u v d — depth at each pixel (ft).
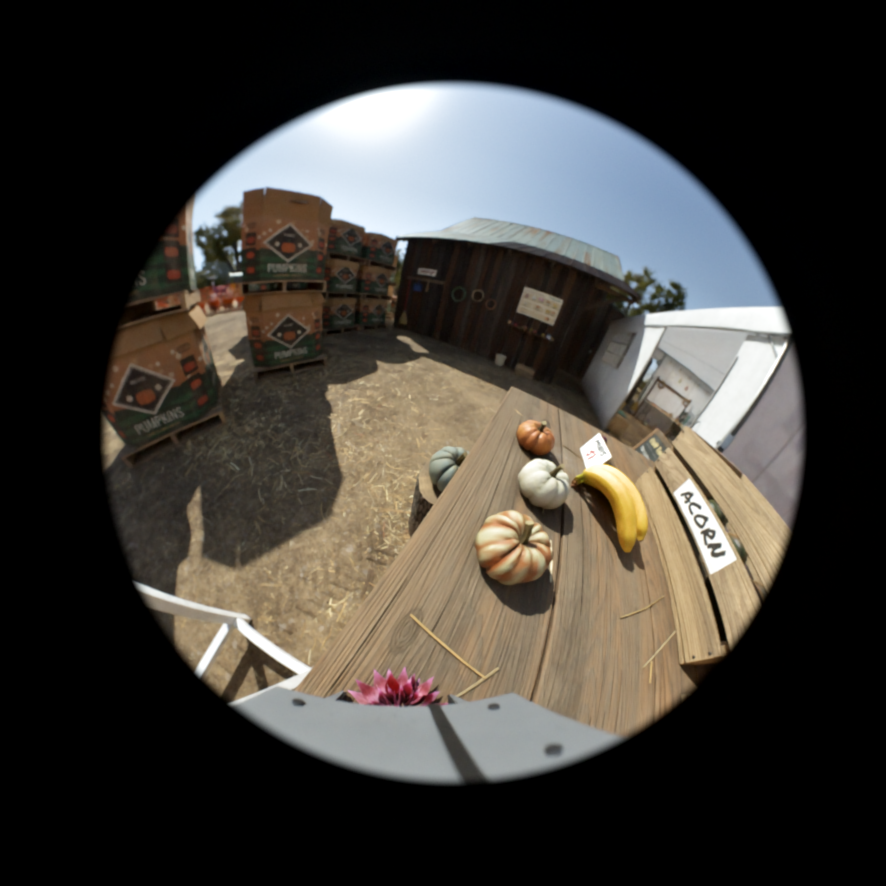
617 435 10.567
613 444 1.975
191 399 2.741
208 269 87.124
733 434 2.140
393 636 0.428
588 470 1.048
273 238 3.406
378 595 0.521
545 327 12.665
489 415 7.885
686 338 9.315
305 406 5.484
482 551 0.640
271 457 3.707
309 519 3.028
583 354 20.913
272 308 4.814
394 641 0.416
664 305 47.009
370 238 10.349
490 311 13.786
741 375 2.255
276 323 5.306
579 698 0.283
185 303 1.719
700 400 12.593
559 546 0.852
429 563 0.660
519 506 0.982
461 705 0.170
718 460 0.640
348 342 11.448
